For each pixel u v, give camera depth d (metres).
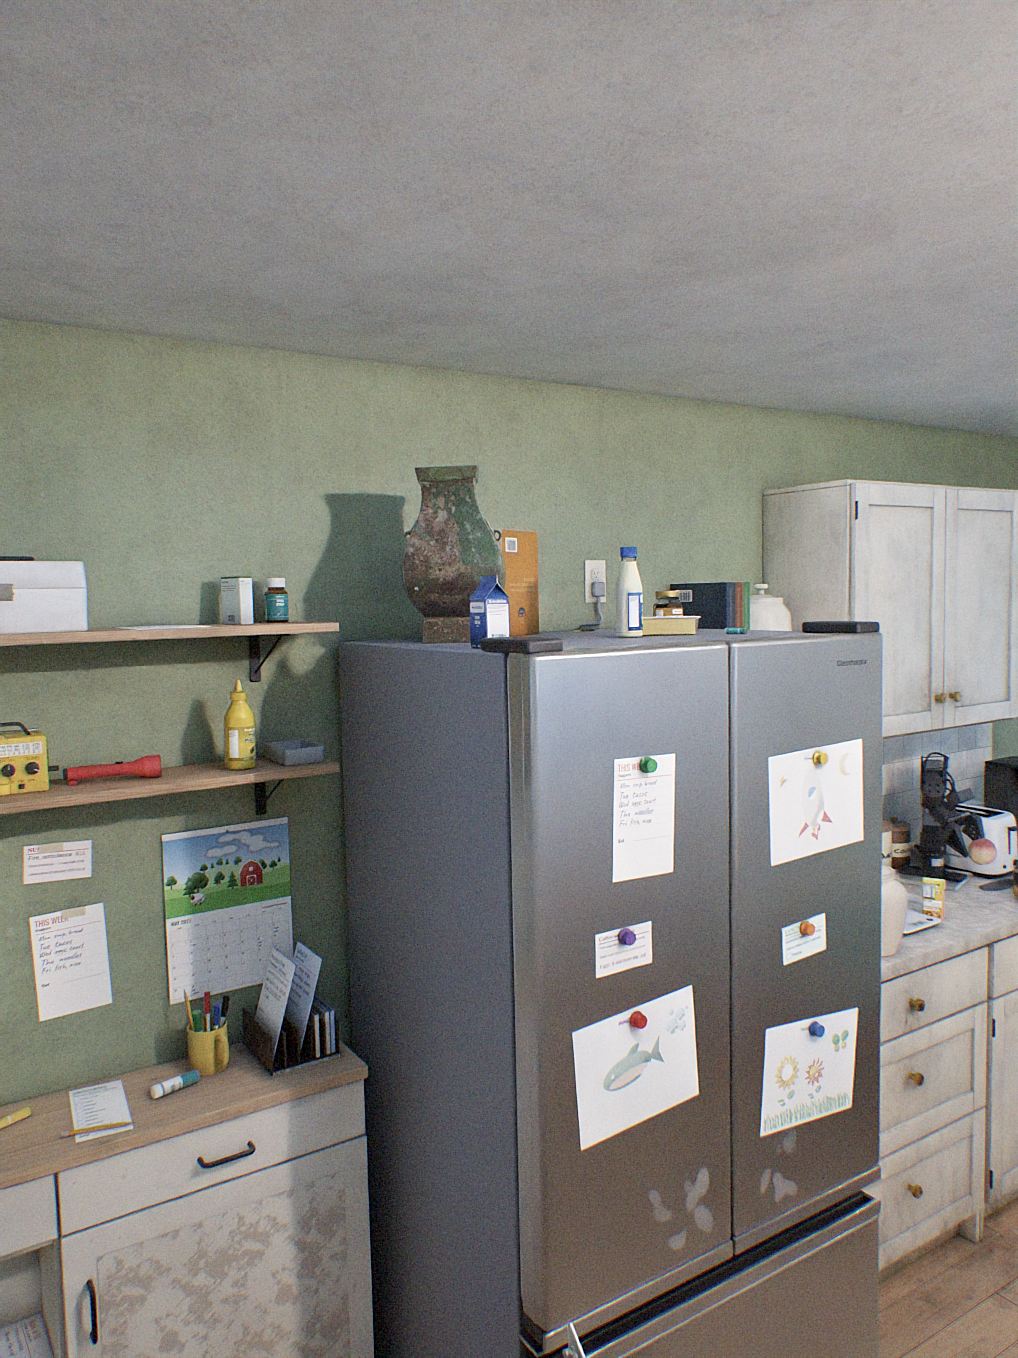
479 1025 1.841
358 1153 2.129
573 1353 1.355
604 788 1.719
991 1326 2.489
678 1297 1.934
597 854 1.719
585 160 1.272
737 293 1.859
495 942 1.775
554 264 1.671
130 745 2.082
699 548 2.918
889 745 3.434
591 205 1.420
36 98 1.085
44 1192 1.792
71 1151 1.809
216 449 2.145
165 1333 1.923
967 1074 2.716
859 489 2.782
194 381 2.113
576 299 1.874
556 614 2.653
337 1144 2.107
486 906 1.794
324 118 1.145
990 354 2.400
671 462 2.842
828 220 1.499
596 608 2.725
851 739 2.067
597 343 2.208
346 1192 2.119
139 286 1.738
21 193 1.334
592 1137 1.746
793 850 1.988
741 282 1.792
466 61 1.030
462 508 2.082
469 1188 1.912
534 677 1.630
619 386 2.676
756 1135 1.975
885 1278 2.671
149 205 1.384
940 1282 2.650
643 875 1.776
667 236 1.551
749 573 3.034
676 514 2.863
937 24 0.981
